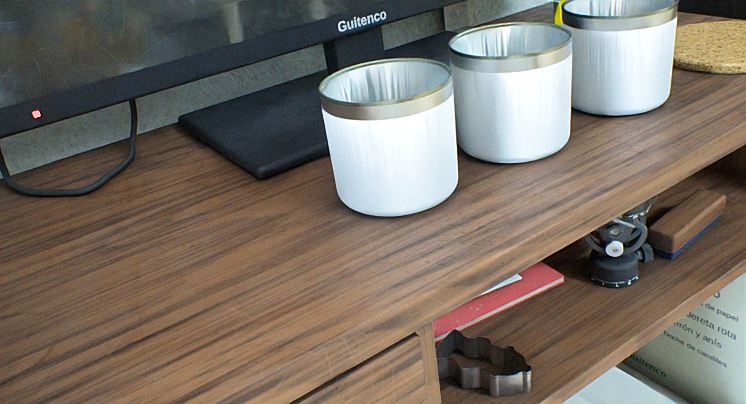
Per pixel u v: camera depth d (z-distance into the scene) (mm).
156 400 340
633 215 622
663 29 545
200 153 624
